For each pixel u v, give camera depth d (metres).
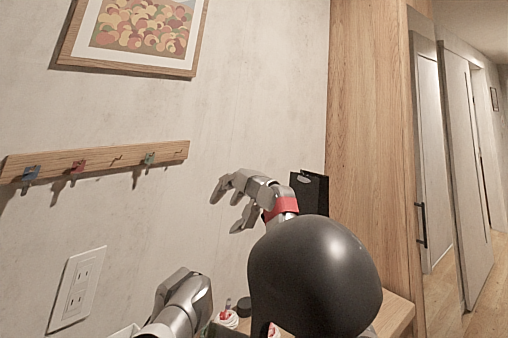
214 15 1.006
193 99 0.897
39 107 0.635
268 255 0.302
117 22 0.760
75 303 0.626
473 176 2.925
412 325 0.952
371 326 0.449
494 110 4.525
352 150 1.242
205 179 0.883
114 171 0.716
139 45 0.791
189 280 0.459
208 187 0.886
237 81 1.032
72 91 0.680
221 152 0.938
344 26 1.457
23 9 0.642
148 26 0.817
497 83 5.294
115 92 0.744
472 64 3.934
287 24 1.280
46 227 0.616
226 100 0.985
